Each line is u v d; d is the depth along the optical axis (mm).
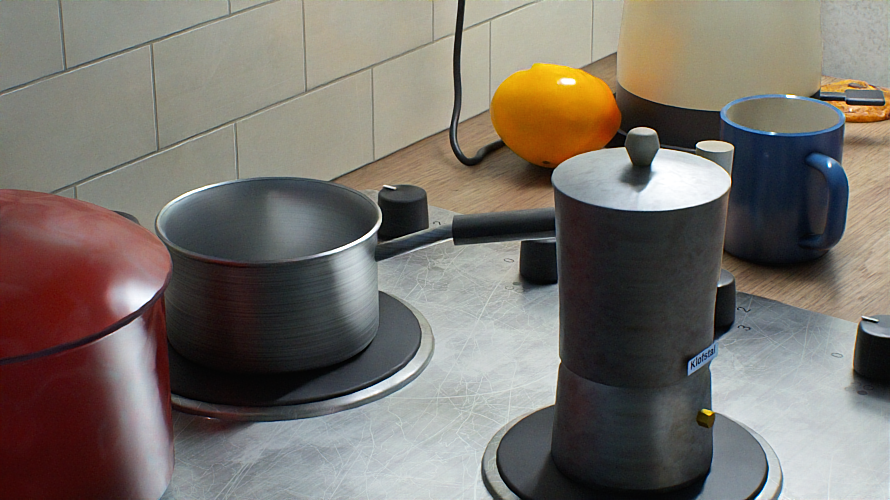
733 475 1051
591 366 1016
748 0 1449
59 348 930
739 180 1320
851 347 1208
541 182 1483
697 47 1463
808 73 1491
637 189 984
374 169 1511
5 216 1008
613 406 1018
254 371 1155
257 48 1387
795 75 1480
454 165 1517
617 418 1019
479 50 1602
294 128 1439
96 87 1272
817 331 1229
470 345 1216
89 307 950
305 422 1127
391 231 1368
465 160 1510
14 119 1223
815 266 1336
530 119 1454
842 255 1352
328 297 1149
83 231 1003
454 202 1448
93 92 1271
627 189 984
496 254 1344
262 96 1403
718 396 1151
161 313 1008
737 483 1043
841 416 1127
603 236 982
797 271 1328
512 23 1630
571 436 1040
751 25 1454
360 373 1165
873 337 1159
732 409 1136
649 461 1025
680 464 1032
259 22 1382
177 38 1321
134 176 1318
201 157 1367
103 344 955
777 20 1459
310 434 1114
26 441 943
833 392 1154
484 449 1096
